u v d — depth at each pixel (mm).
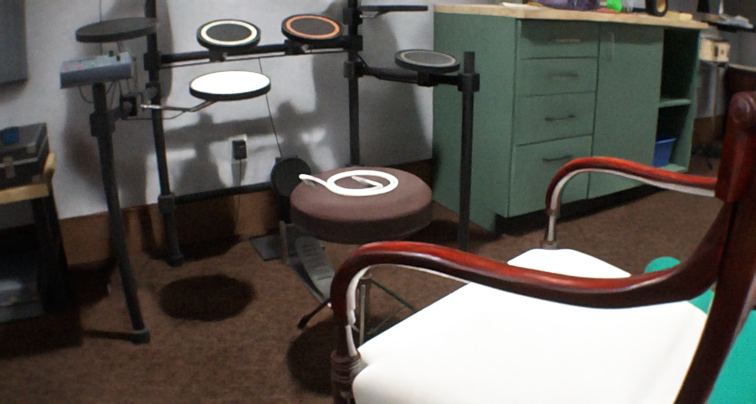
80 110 1828
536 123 2128
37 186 1440
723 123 3892
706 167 3186
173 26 1925
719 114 3846
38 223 1509
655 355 678
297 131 2286
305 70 2231
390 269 1997
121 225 1406
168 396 1282
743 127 355
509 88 2071
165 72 1958
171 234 1946
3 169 1377
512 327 756
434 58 1796
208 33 1668
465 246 2007
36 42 1671
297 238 2097
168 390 1306
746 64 3761
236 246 2160
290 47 1978
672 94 2800
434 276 1947
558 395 622
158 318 1634
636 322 752
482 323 769
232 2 2009
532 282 528
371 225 1225
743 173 376
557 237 2248
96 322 1574
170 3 1894
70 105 1803
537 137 2150
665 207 2550
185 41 1964
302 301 1777
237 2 2019
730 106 365
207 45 1621
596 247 2149
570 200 2341
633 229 2309
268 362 1459
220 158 2156
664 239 2200
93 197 1935
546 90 2110
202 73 2030
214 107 2090
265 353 1498
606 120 2326
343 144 2404
